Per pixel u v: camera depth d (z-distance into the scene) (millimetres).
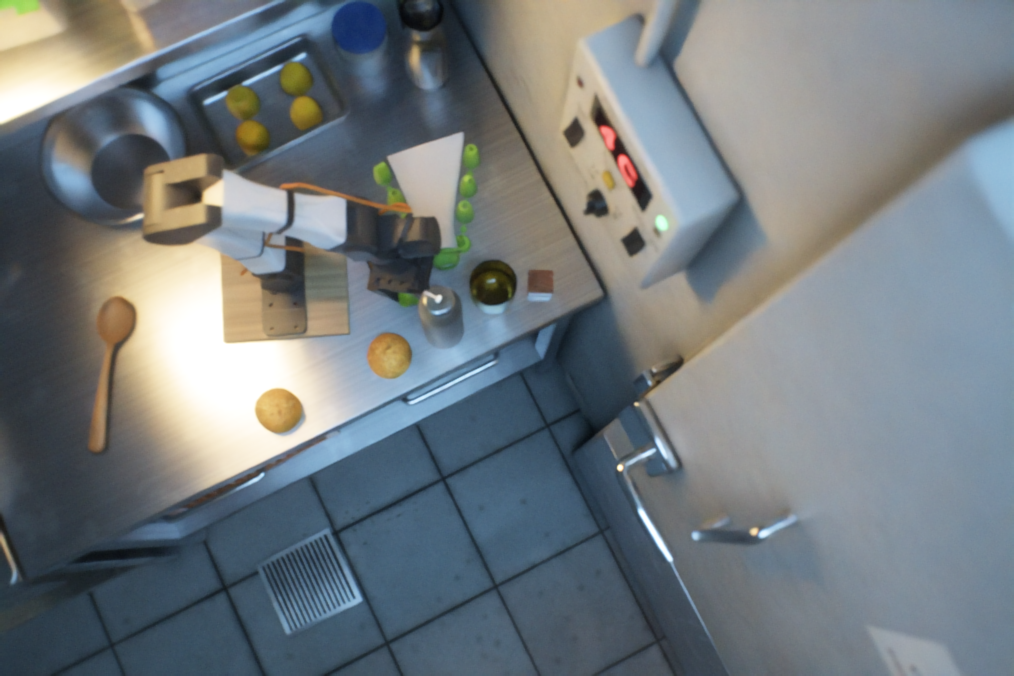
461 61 1675
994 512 592
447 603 2359
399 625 2346
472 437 2435
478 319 1592
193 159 1178
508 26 1431
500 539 2391
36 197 1606
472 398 2454
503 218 1625
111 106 1589
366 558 2372
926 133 612
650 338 1492
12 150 1620
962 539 649
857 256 605
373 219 1330
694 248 1052
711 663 1876
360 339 1579
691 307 1229
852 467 769
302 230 1267
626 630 2361
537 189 1637
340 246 1315
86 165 1607
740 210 943
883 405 667
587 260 1647
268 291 1566
